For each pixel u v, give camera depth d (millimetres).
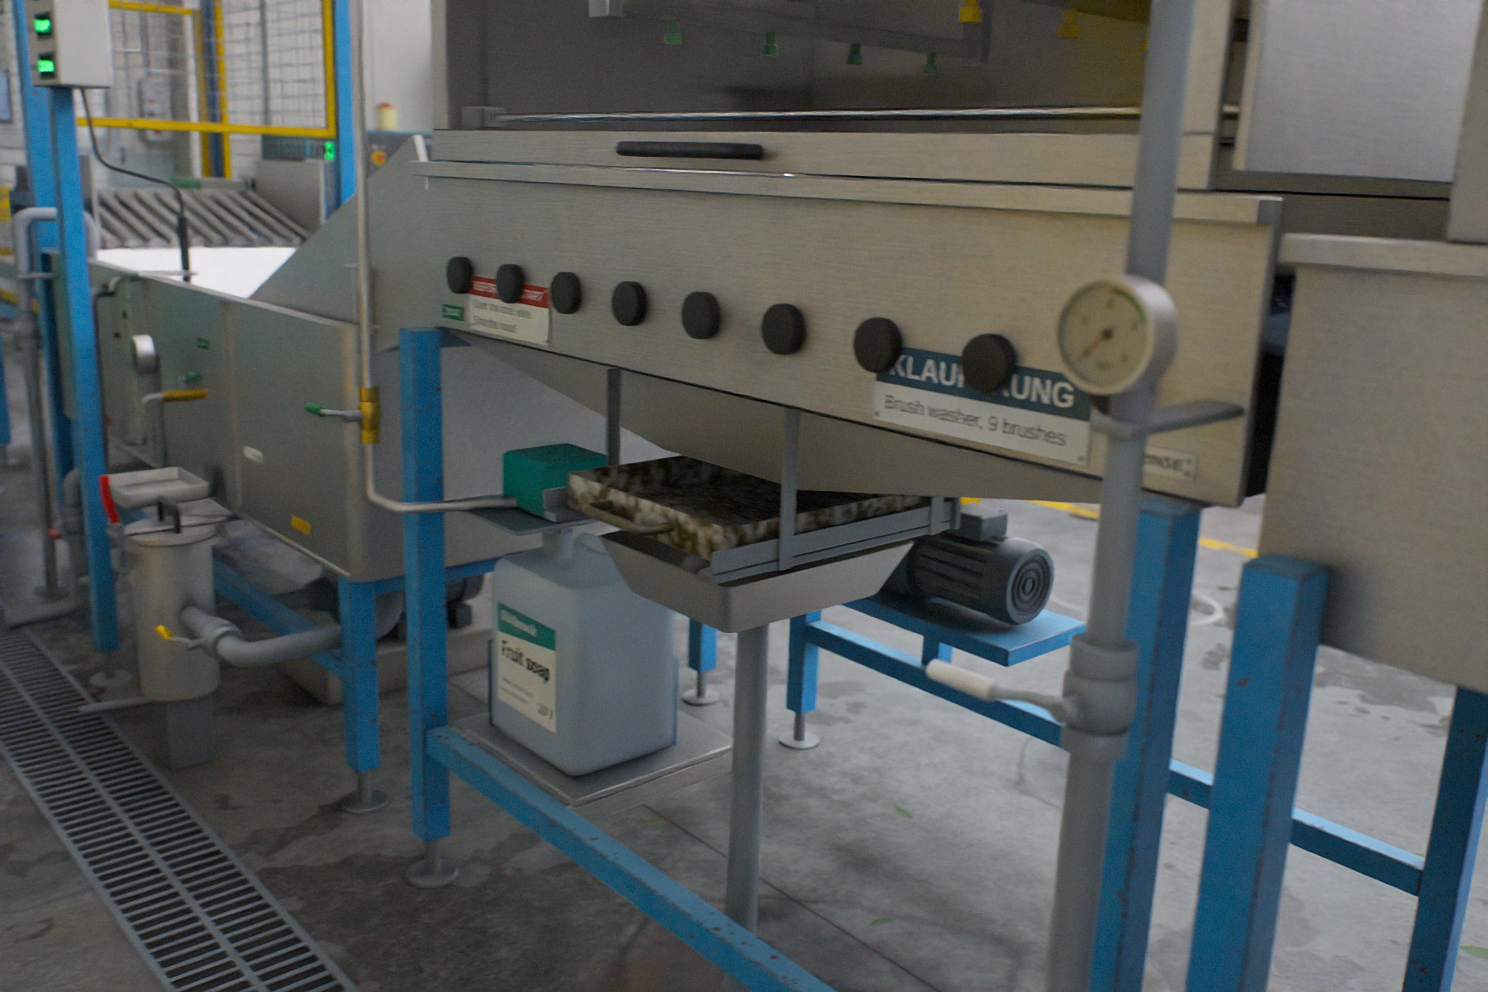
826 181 1202
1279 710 898
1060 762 2492
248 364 2298
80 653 2851
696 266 1400
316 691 2656
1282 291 1382
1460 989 1826
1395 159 1081
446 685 1943
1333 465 906
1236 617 913
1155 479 1013
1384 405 874
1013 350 1097
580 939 1868
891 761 2470
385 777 2333
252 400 2306
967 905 1991
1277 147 947
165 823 2146
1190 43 805
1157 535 952
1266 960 969
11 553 3526
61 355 3240
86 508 2607
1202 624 3306
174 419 2645
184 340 2536
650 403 1536
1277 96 932
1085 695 896
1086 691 895
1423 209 1503
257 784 2290
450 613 2851
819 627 2430
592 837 1643
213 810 2194
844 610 3313
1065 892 943
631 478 1564
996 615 1936
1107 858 1024
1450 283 833
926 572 2017
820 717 2658
